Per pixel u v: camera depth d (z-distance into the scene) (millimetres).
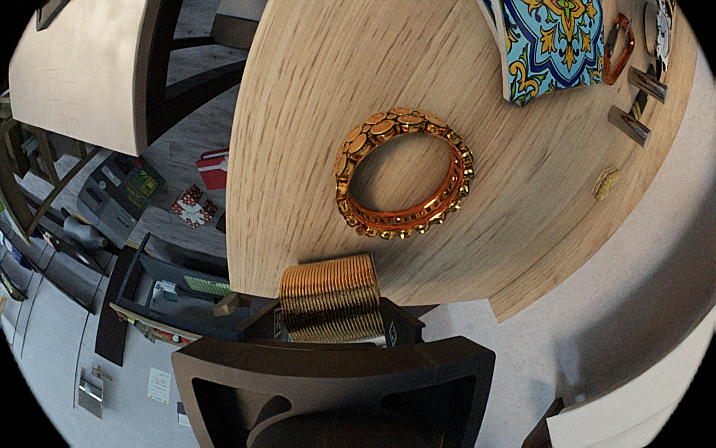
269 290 192
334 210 130
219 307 1289
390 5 59
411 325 83
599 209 193
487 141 109
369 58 74
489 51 72
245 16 418
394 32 67
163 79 101
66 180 370
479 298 340
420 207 130
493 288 317
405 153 109
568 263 230
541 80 69
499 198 146
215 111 813
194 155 935
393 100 88
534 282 280
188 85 154
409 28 66
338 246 155
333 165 108
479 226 167
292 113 86
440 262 198
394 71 79
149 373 795
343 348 67
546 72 66
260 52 65
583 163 134
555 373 177
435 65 78
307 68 74
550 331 226
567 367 163
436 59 76
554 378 174
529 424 155
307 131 93
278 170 105
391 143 104
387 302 127
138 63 64
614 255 160
